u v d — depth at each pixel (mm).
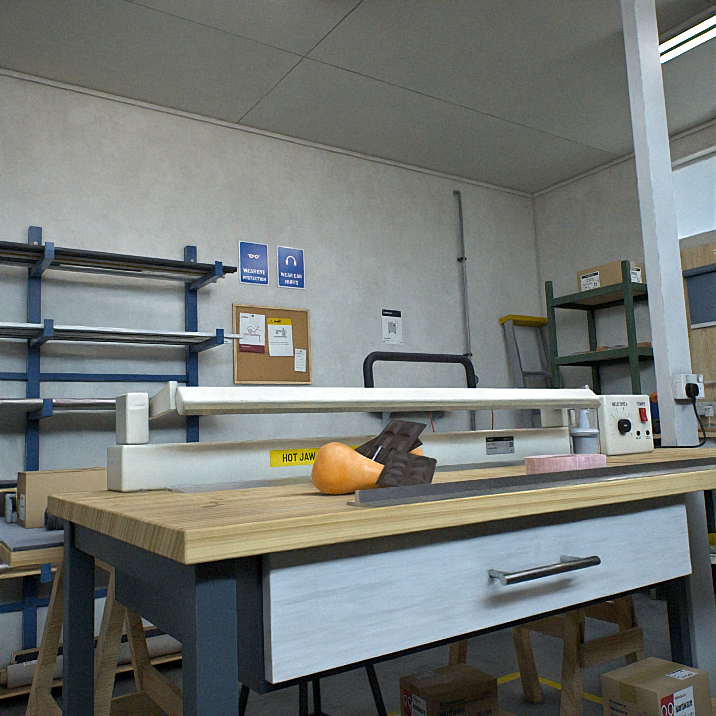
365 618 708
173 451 1128
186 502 855
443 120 3839
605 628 3233
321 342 3923
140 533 688
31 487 1368
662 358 2057
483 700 1839
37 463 2975
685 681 1663
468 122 3877
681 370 2070
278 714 2382
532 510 821
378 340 4152
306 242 3949
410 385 4249
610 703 1702
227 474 1175
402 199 4396
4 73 3128
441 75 3355
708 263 3962
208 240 3608
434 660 2880
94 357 3213
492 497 787
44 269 2941
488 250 4782
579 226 4750
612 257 4521
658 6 2873
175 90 3391
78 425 3137
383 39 3029
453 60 3224
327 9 2800
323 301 3965
